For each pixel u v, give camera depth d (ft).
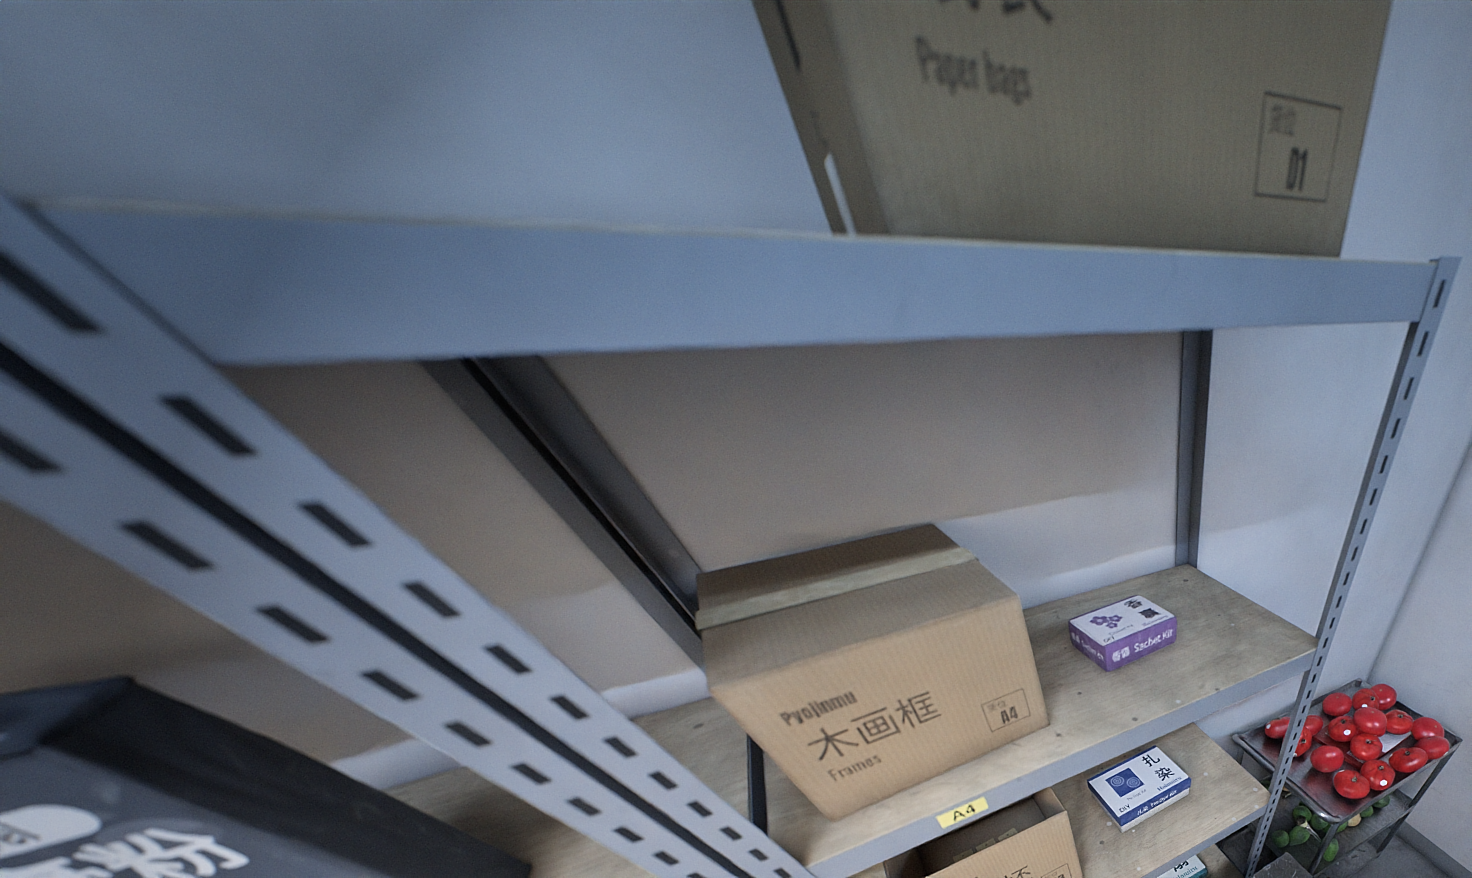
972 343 2.011
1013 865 2.589
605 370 1.546
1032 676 1.876
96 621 1.340
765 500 1.961
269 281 0.575
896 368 1.929
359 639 0.776
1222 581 3.769
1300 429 3.251
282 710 1.617
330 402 1.328
